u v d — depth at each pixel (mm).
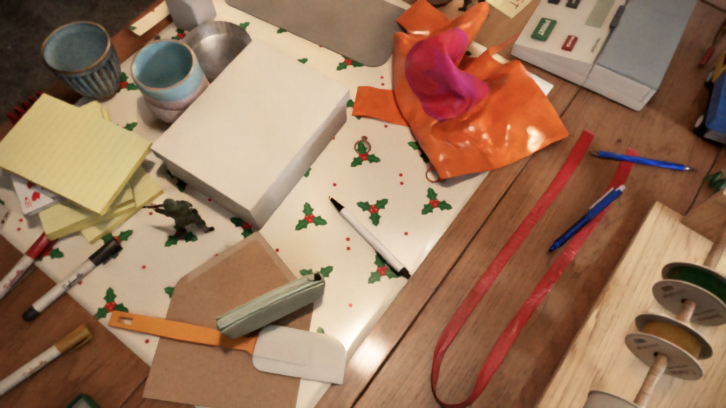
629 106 720
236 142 617
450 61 612
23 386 567
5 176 670
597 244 643
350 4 796
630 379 564
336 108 646
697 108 729
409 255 634
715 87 695
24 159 605
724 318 512
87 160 609
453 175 646
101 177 603
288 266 626
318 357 576
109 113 712
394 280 620
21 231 640
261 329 588
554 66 734
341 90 650
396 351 587
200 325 594
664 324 502
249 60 667
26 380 569
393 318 602
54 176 598
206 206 657
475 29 648
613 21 716
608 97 727
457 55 647
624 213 661
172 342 586
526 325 601
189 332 583
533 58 742
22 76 1667
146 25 772
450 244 641
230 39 768
